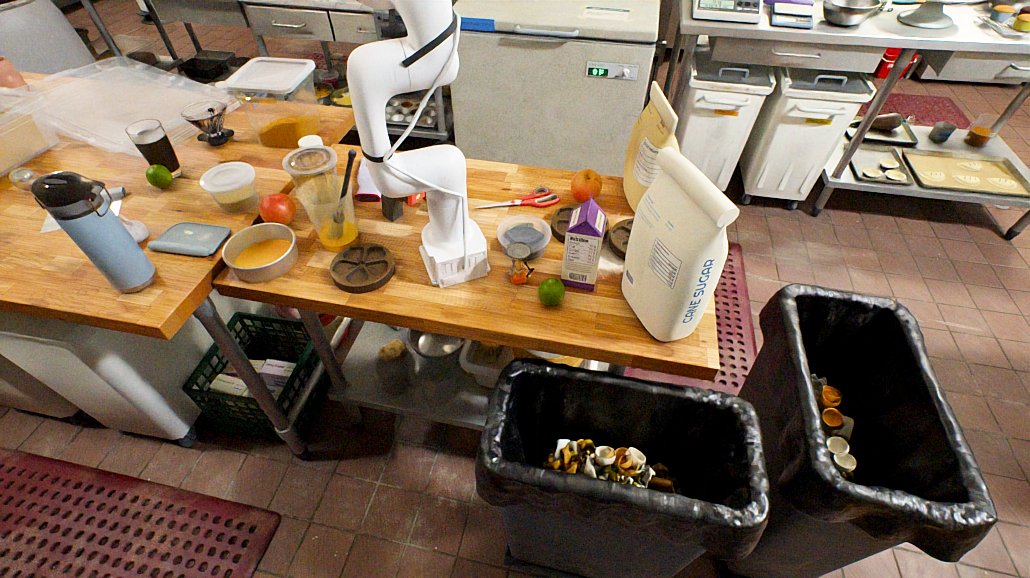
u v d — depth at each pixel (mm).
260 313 1991
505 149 2711
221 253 1116
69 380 1429
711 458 1081
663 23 2646
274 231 1155
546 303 1003
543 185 1320
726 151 2442
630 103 2381
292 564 1506
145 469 1709
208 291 1087
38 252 1121
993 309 2188
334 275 1061
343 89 2904
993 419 1831
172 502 1619
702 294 855
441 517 1596
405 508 1615
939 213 2639
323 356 1458
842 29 2005
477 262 1053
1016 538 1562
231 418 1719
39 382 1611
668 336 939
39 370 1412
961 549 871
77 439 1787
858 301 1180
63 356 1305
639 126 1157
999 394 1902
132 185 1296
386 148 850
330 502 1628
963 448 928
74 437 1793
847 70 2080
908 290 2264
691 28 2067
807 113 2228
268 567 1500
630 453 1010
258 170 1341
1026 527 1586
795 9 2071
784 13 2053
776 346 1160
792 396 1031
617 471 1048
